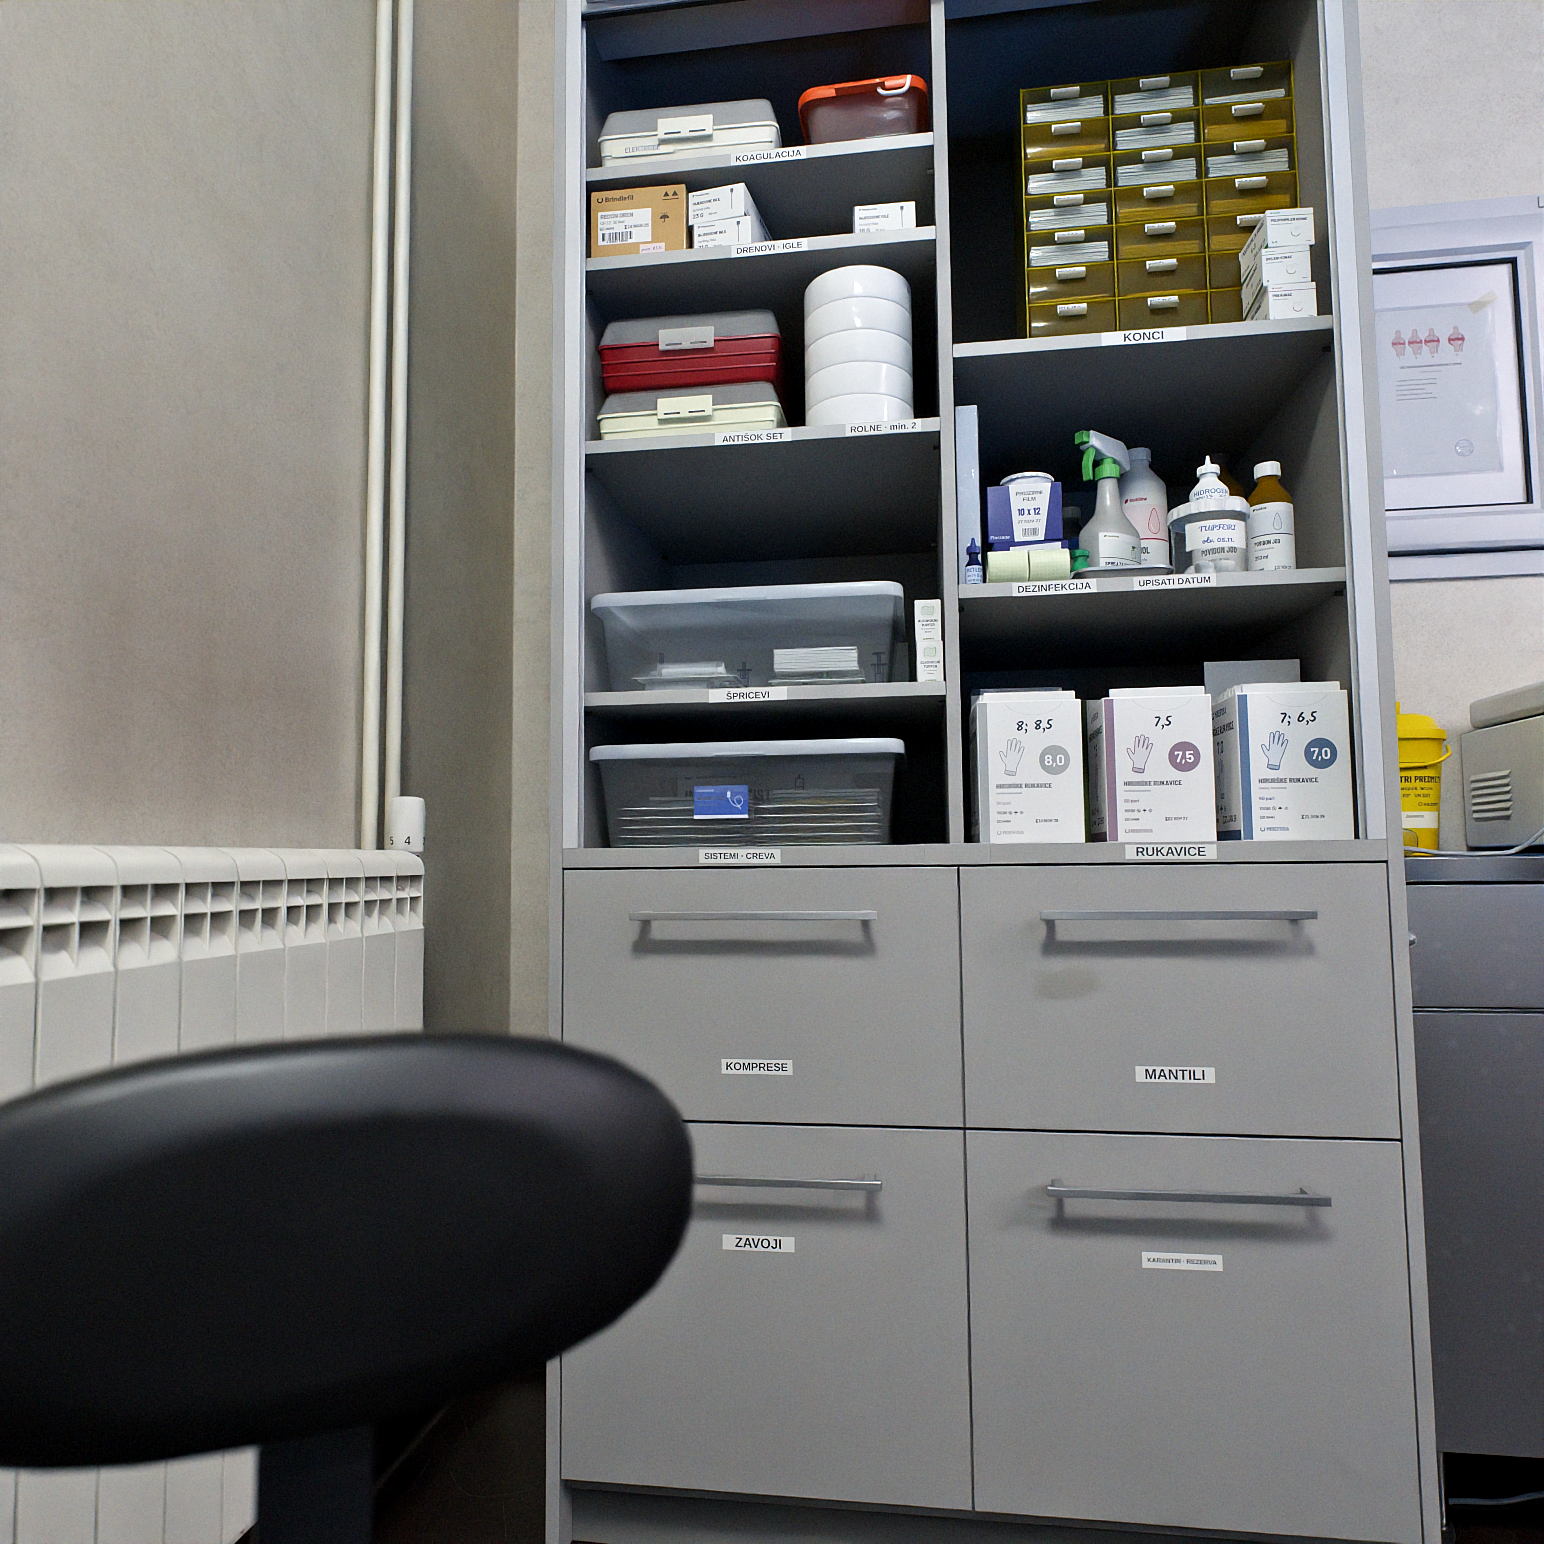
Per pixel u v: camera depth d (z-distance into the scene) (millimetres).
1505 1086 1351
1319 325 1358
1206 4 1656
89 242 1050
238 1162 392
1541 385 1843
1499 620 1856
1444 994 1369
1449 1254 1346
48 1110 377
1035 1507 1264
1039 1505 1264
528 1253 436
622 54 1654
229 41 1273
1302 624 1526
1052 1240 1283
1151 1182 1272
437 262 1817
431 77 1809
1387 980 1250
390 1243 412
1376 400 1300
